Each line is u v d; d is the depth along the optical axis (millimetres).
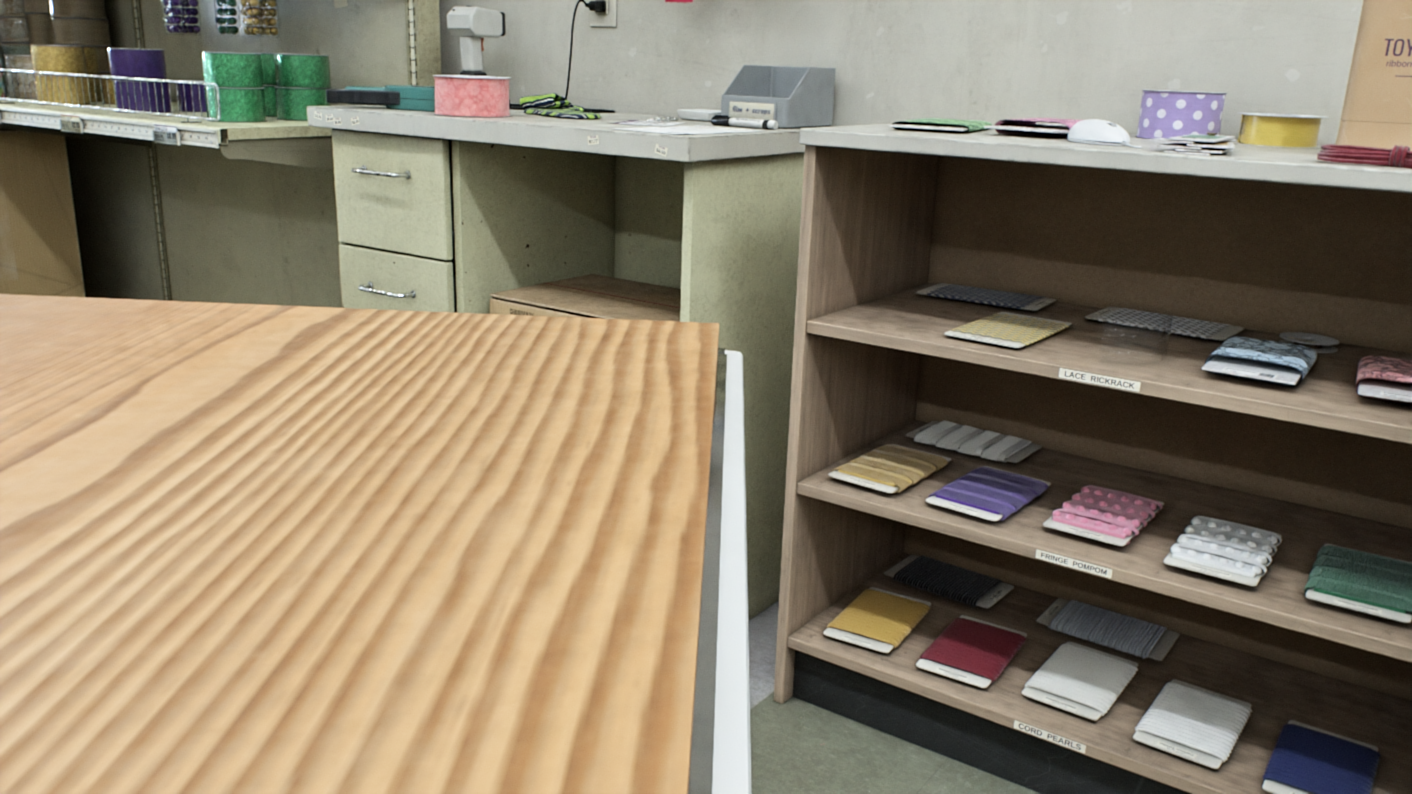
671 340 844
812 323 1629
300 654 389
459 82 1892
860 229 1715
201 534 481
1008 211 1849
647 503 532
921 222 1889
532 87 2399
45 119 2419
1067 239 1803
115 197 3211
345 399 673
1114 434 1829
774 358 1972
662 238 2262
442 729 349
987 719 1635
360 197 2093
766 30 2046
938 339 1547
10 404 641
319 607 422
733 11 2077
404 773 327
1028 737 1603
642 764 335
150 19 2919
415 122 1933
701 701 406
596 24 2259
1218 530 1524
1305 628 1330
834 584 1886
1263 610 1353
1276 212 1622
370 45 2461
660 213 2251
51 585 431
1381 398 1328
